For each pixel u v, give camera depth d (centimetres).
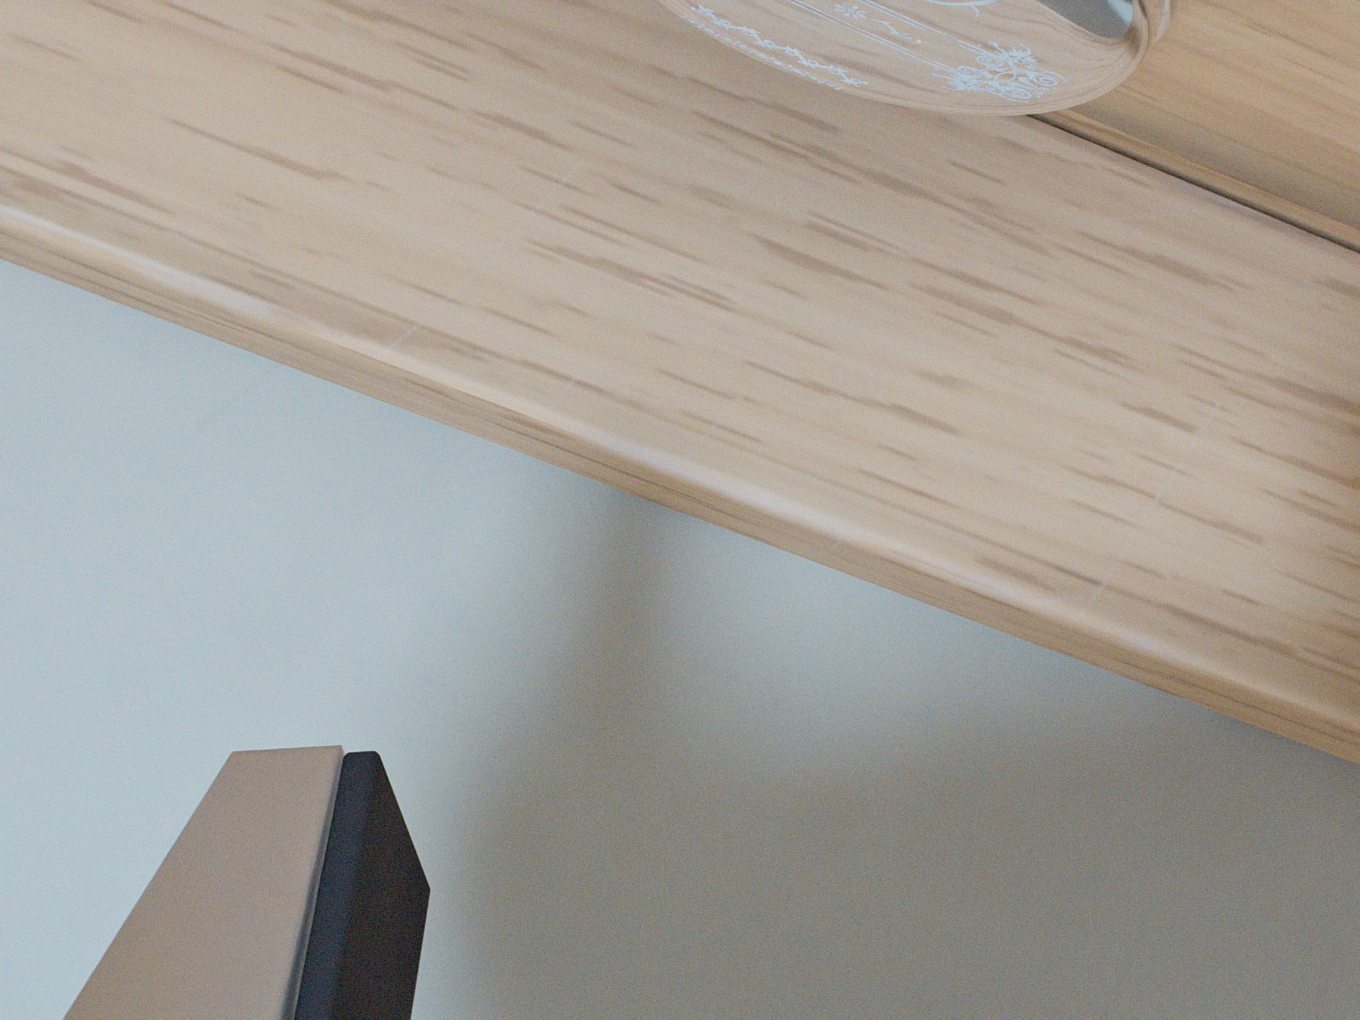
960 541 23.9
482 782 24.4
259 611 24.1
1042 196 24.5
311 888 13.4
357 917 13.5
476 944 24.2
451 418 23.9
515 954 24.2
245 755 14.2
